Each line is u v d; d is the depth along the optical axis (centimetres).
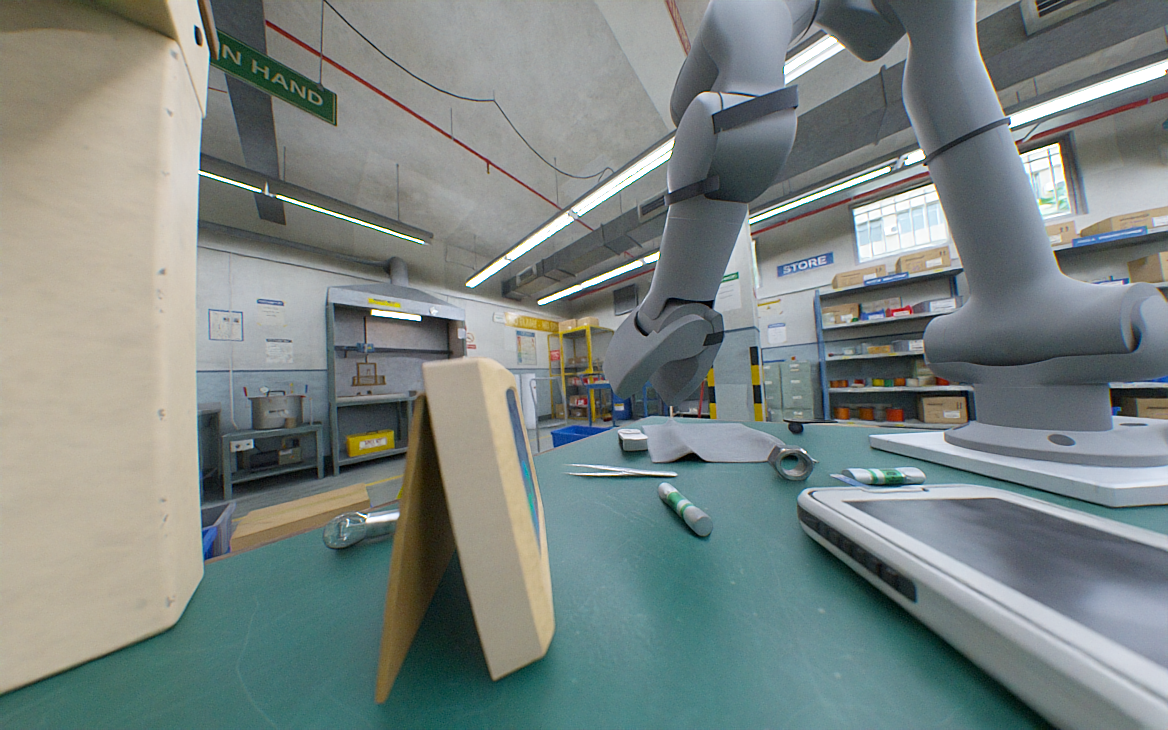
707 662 8.6
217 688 8.3
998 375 21.5
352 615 11.2
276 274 280.9
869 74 205.3
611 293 578.3
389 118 222.6
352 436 285.7
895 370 297.8
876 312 294.6
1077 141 212.2
